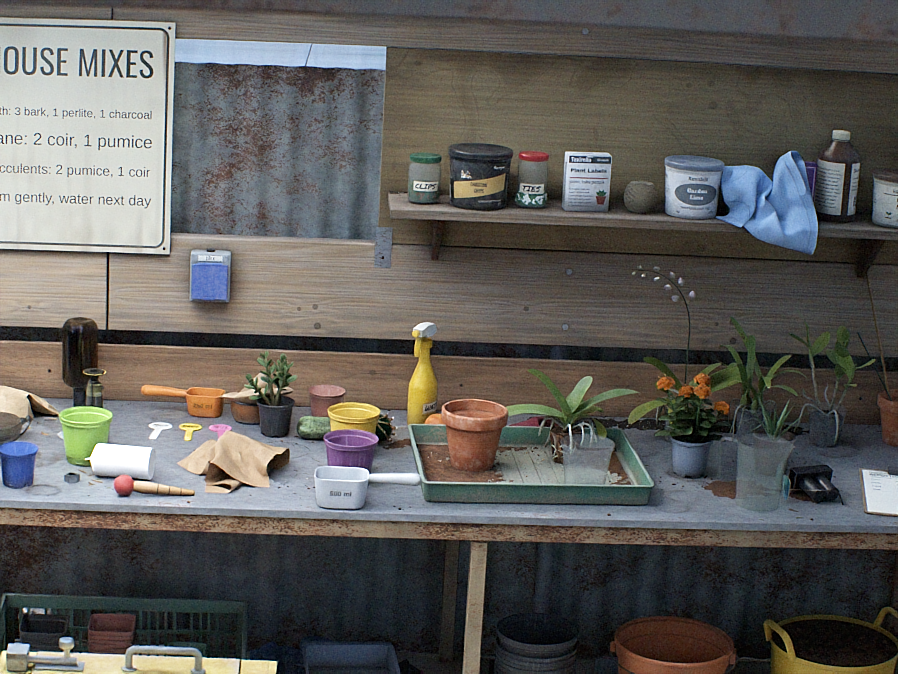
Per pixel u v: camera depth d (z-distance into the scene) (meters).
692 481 4.670
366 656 4.923
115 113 4.846
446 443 4.821
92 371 4.679
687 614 5.415
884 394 5.040
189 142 4.996
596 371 5.077
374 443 4.476
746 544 4.443
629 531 4.419
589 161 4.816
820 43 4.909
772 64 4.917
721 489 4.619
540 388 5.081
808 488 4.578
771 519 4.451
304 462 4.659
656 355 5.218
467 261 5.011
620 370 5.080
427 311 5.040
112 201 4.905
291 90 4.973
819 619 5.018
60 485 4.421
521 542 5.340
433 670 5.185
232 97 4.973
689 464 4.672
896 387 5.133
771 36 1.419
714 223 4.807
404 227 4.978
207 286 4.932
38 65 4.804
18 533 5.255
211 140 5.009
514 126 4.925
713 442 4.956
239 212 5.063
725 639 4.853
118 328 5.007
